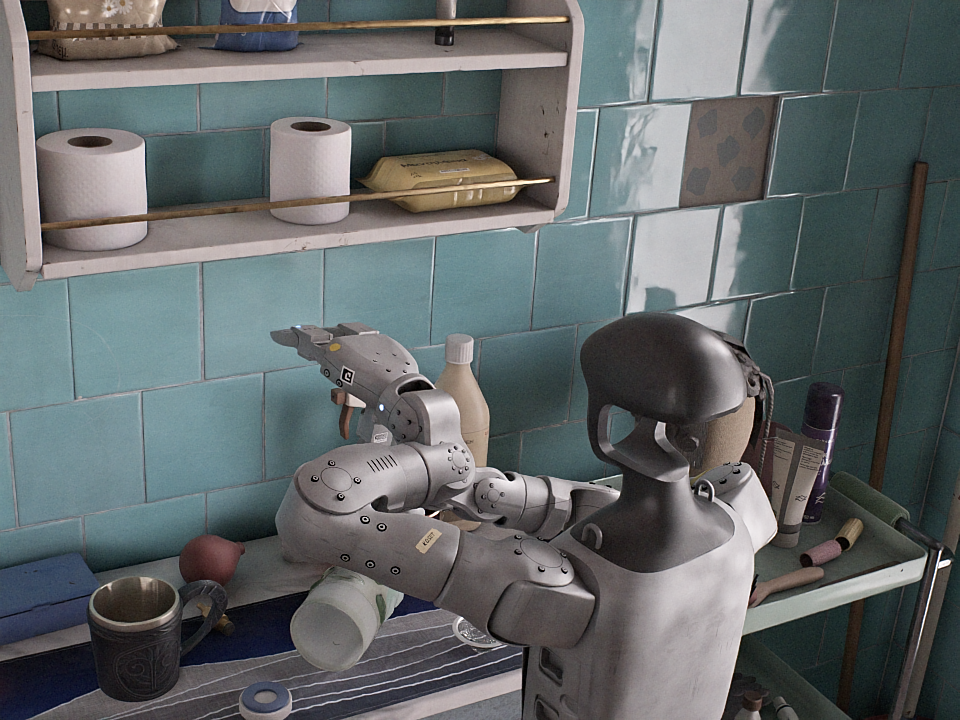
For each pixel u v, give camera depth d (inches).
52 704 54.46
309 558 43.90
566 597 43.78
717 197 74.45
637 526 45.57
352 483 43.51
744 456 77.81
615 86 67.84
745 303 78.28
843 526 74.18
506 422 72.92
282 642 59.43
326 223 57.66
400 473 45.03
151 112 56.70
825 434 73.10
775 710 80.63
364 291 65.32
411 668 58.39
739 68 71.31
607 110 68.17
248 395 64.39
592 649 44.86
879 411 85.95
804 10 71.96
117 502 63.16
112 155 51.53
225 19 53.54
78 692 55.28
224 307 61.95
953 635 93.80
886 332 85.50
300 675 57.37
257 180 60.30
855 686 99.44
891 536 73.02
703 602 46.54
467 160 61.49
